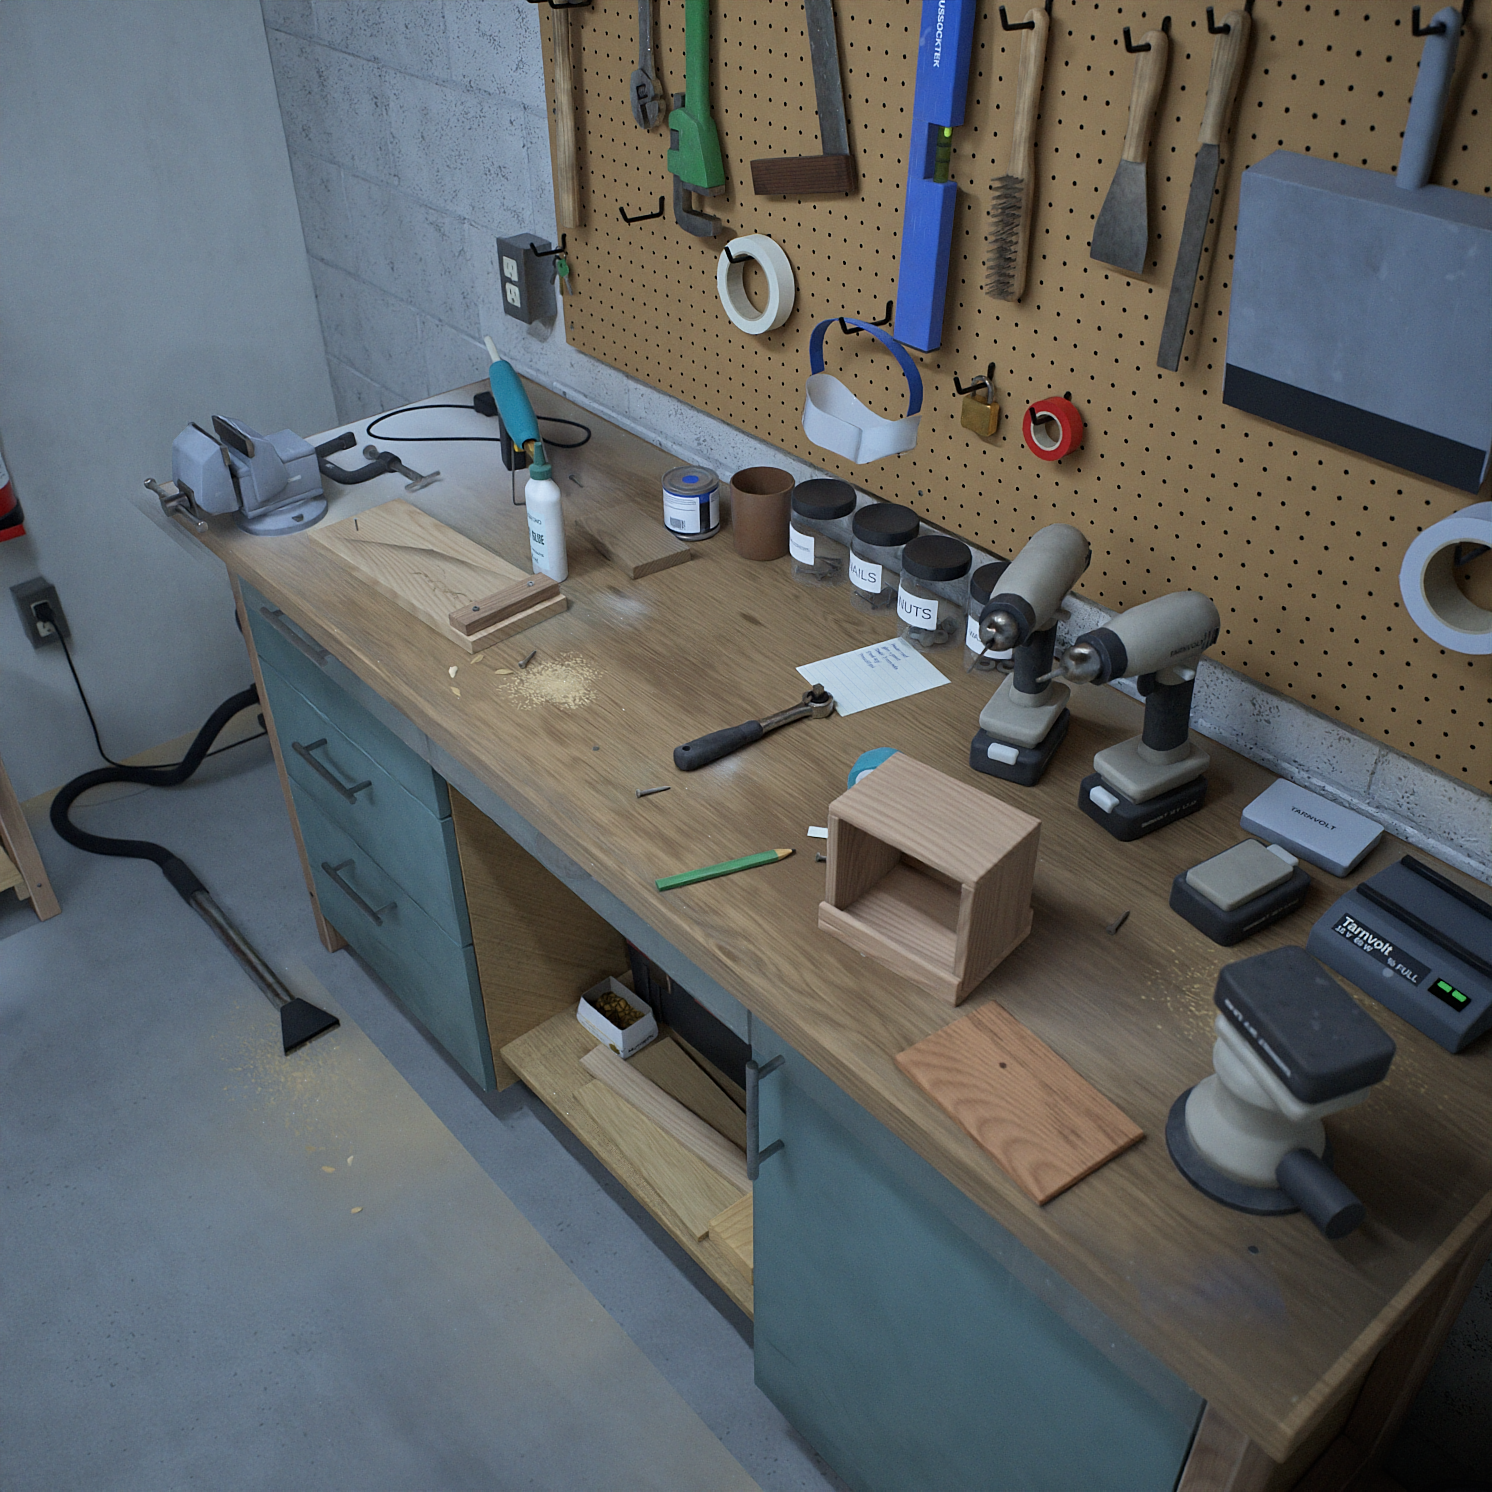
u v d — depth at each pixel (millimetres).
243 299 2759
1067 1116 1152
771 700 1622
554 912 2109
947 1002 1258
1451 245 1096
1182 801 1433
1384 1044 995
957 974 1246
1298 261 1202
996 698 1511
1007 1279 1260
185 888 2668
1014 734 1476
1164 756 1413
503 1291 2052
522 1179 2200
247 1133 2276
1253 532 1397
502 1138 2261
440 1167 2220
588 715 1604
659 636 1729
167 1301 2047
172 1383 1951
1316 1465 1661
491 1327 2009
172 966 2565
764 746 1555
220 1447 1881
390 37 2262
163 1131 2281
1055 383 1507
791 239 1723
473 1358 1973
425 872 2007
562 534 1797
